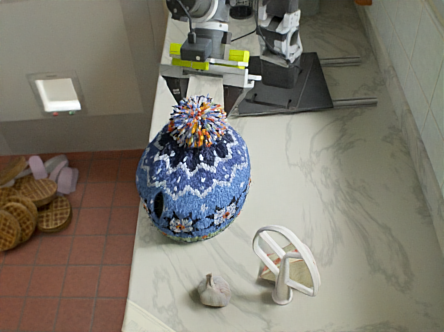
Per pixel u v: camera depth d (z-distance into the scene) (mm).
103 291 1912
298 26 1126
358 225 961
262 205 1010
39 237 2104
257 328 831
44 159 2429
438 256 900
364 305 845
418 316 822
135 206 2194
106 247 2053
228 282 895
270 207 1005
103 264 1997
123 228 2115
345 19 1470
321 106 1164
